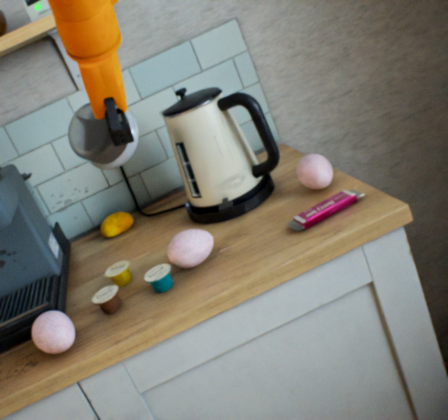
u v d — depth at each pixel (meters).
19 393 0.702
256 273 0.720
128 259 0.945
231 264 0.772
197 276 0.782
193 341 0.739
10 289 0.909
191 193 0.947
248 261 0.759
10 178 0.875
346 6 1.136
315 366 0.793
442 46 1.195
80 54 0.617
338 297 0.766
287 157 1.079
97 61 0.626
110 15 0.599
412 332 0.794
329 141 1.214
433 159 1.269
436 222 1.319
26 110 1.090
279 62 1.146
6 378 0.746
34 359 0.761
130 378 0.739
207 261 0.812
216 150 0.893
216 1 1.090
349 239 0.718
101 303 0.772
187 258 0.783
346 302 0.771
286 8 1.117
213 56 1.112
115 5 1.062
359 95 1.195
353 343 0.792
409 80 1.205
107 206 1.164
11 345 0.812
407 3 1.155
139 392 0.747
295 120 1.187
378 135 1.229
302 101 1.178
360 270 0.750
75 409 0.738
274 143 0.875
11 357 0.796
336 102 1.191
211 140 0.890
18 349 0.810
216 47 1.108
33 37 0.894
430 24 1.176
